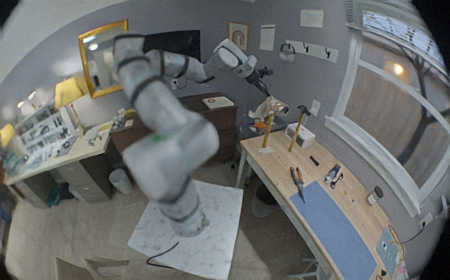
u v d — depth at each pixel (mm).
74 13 388
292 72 1012
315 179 670
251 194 1451
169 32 968
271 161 798
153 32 955
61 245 632
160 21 907
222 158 1650
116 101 1215
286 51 975
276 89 1276
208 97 1451
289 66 1017
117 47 285
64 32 466
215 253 417
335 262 295
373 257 206
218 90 1613
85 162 972
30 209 692
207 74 569
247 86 1714
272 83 1302
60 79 729
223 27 1142
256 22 1133
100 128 1146
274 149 883
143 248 406
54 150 864
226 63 487
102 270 649
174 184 263
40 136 774
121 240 958
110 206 1231
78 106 1013
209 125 315
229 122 1362
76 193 1071
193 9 925
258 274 793
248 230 1134
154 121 296
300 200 578
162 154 238
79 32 579
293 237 1020
